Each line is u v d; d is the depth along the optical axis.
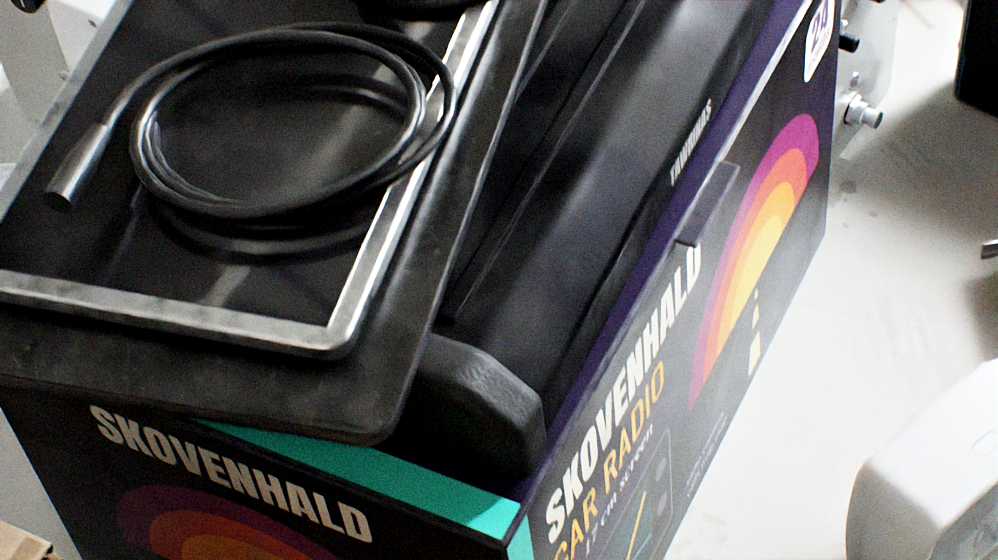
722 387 0.817
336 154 0.625
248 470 0.647
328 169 0.621
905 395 0.858
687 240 0.670
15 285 0.601
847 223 0.927
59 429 0.702
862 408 0.856
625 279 0.653
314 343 0.574
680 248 0.682
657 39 0.679
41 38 0.965
